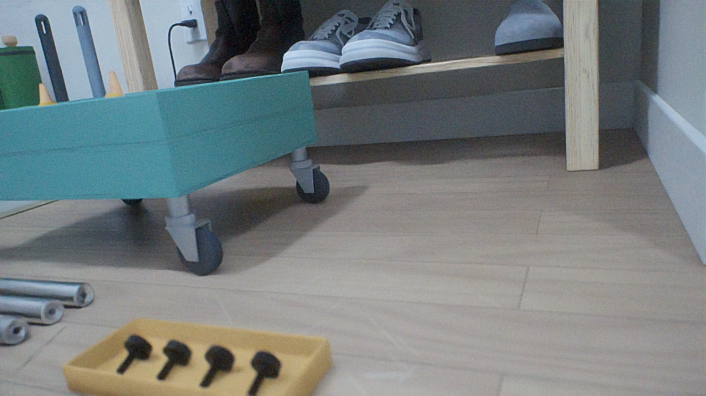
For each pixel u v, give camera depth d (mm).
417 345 360
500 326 370
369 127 1237
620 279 416
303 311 432
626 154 819
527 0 845
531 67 1074
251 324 421
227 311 451
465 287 437
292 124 699
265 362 327
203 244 524
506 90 1106
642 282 407
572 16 704
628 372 303
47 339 442
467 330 371
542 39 746
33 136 558
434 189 760
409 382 321
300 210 741
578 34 708
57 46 1564
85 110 518
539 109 1080
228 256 589
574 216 573
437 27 1124
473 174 818
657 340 330
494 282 440
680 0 579
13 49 1419
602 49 1016
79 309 496
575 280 424
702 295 376
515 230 554
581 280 423
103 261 629
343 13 1046
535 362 324
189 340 395
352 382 328
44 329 462
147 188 515
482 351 343
